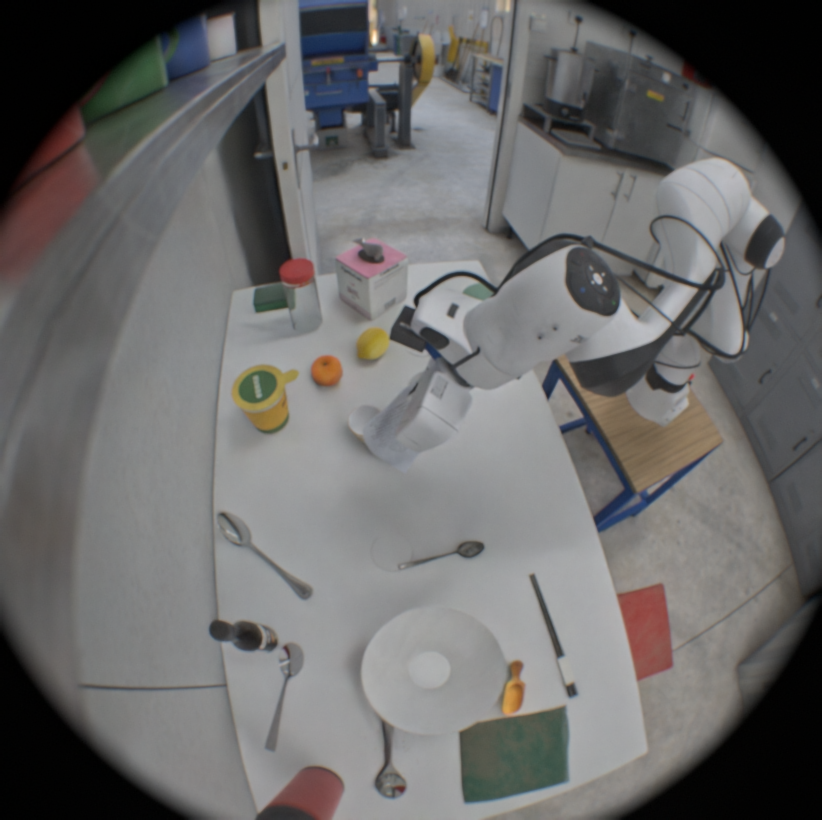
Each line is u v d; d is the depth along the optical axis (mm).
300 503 672
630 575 1286
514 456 726
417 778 424
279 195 1949
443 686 504
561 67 1243
